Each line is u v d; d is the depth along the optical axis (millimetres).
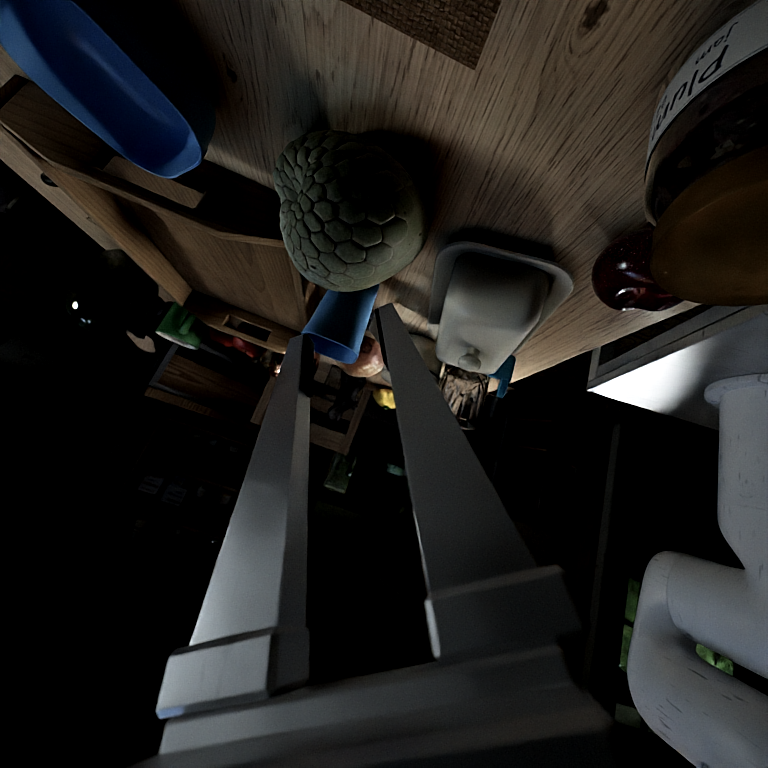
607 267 204
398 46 162
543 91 160
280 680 69
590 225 219
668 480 2032
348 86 187
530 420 2423
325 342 375
